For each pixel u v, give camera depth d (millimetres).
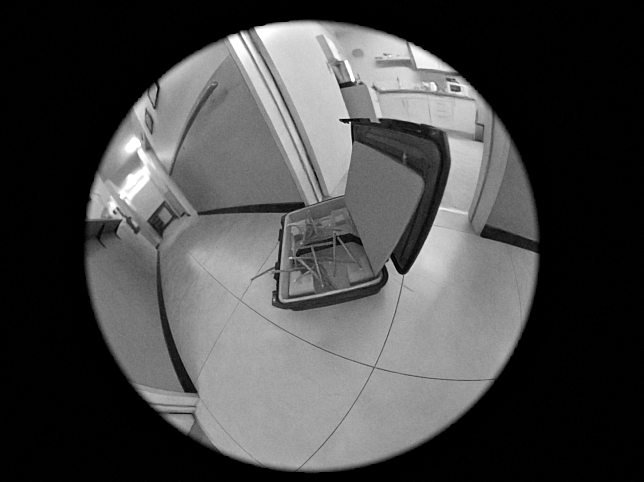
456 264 369
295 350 402
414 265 450
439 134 111
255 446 132
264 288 613
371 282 382
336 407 236
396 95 1366
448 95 757
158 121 535
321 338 409
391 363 283
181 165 1055
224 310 596
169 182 1935
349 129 1047
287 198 850
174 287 924
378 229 369
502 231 255
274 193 862
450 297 319
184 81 237
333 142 841
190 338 527
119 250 594
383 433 126
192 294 762
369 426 160
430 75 757
